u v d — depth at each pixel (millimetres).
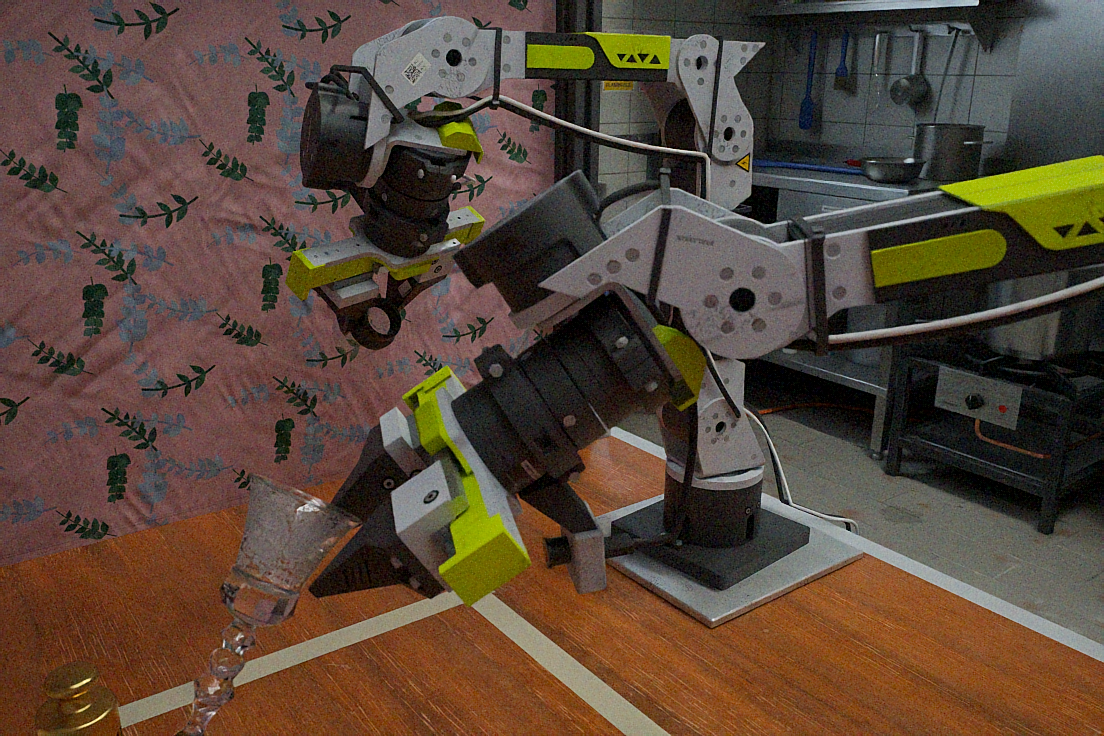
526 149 1144
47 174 844
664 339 459
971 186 448
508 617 827
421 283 815
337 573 446
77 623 813
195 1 882
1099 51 2813
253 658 767
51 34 820
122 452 944
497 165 1125
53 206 854
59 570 897
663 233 416
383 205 725
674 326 876
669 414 898
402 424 509
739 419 880
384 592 865
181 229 925
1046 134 2976
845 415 3408
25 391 877
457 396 517
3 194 828
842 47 3448
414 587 426
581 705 714
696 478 888
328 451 1083
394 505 434
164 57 878
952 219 404
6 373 864
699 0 3468
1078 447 2782
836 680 747
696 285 423
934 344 2773
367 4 981
